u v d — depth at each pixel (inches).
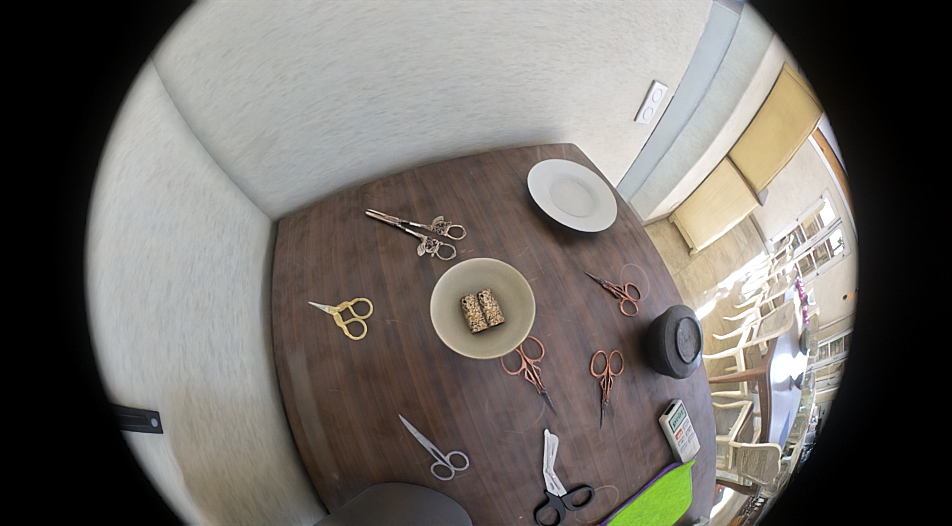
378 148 13.54
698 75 16.85
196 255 5.57
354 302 10.93
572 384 9.44
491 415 8.91
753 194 23.44
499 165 15.48
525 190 14.45
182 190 4.17
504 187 14.51
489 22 7.20
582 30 7.69
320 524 2.47
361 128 11.53
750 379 17.01
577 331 10.58
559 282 11.72
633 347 10.07
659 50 7.88
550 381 9.56
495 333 10.07
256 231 11.79
